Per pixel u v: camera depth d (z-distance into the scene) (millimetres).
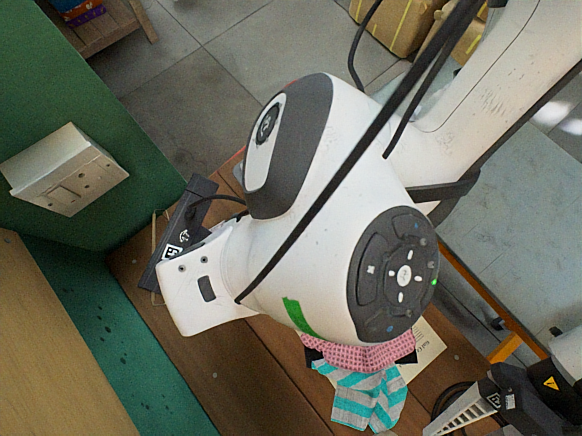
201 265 231
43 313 328
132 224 606
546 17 173
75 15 1612
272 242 174
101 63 1803
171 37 1869
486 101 201
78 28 1650
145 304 555
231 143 1634
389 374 518
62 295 404
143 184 535
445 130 227
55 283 410
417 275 147
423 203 223
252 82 1762
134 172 495
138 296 560
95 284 498
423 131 231
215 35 1875
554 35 171
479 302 1379
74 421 268
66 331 337
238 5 1954
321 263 137
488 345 1323
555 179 669
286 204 170
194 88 1748
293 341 536
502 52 195
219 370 521
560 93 1739
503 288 595
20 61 279
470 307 1372
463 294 1390
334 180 95
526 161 683
